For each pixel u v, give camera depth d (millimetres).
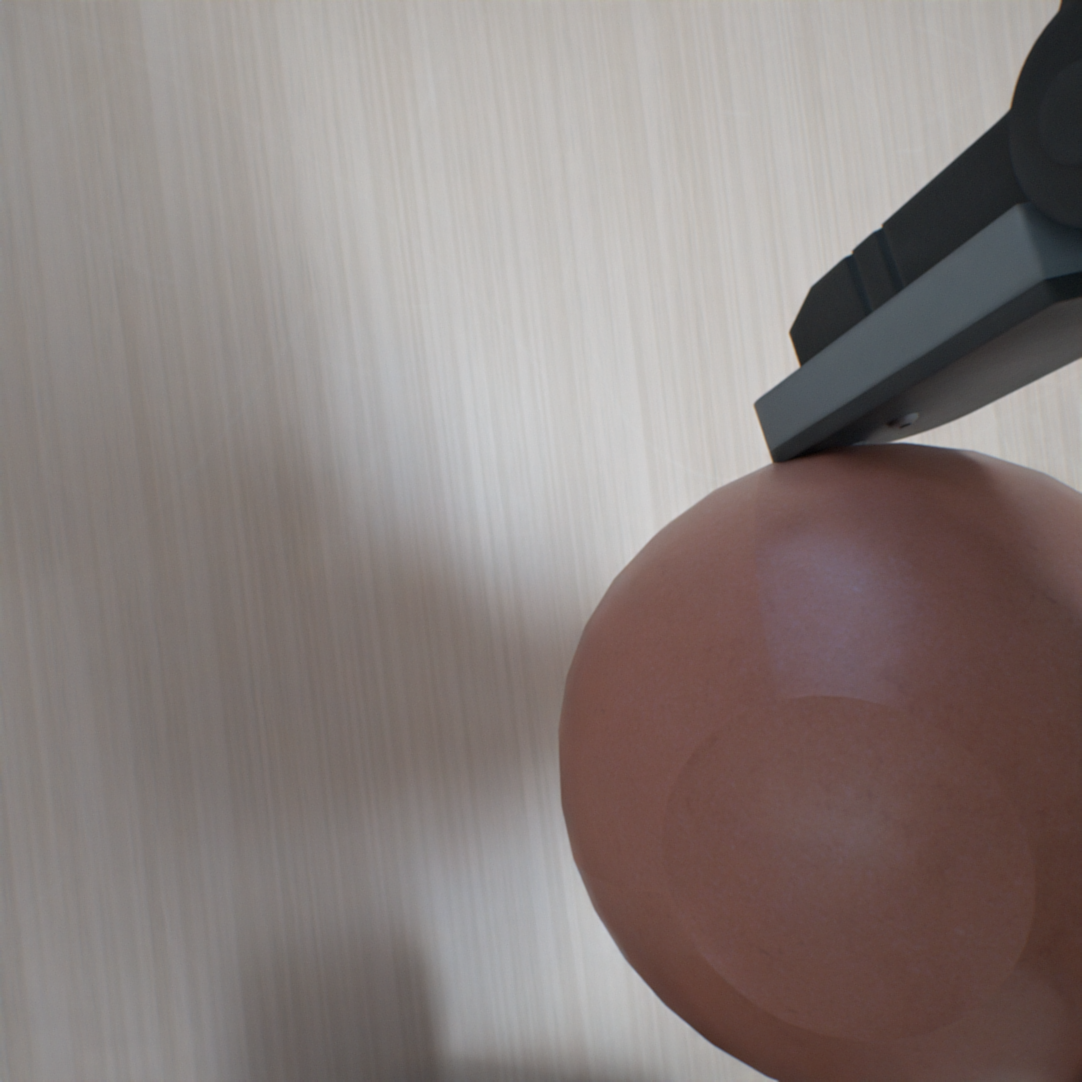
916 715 62
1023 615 65
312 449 151
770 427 91
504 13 168
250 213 150
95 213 141
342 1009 148
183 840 141
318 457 151
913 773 62
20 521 135
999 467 80
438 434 159
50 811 135
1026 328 65
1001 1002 63
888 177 199
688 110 181
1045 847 61
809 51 193
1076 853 61
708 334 180
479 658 159
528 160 168
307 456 151
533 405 166
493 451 163
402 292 158
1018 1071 67
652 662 75
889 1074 68
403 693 154
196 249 146
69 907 135
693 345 179
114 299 142
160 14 147
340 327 154
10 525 135
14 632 134
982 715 62
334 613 151
